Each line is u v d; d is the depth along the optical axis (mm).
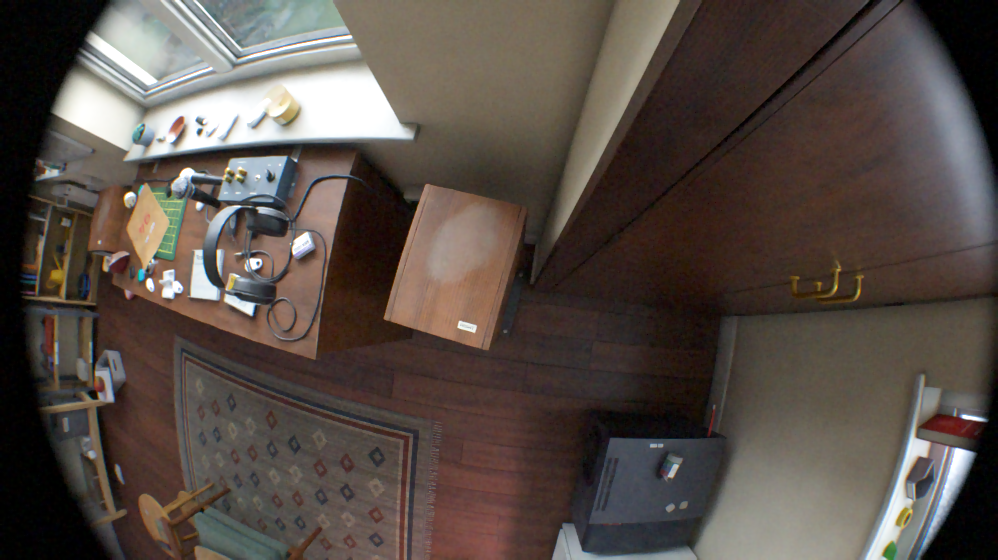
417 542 1382
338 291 744
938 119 71
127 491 1318
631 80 214
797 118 140
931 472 306
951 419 301
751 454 1035
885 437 454
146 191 688
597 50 374
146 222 676
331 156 689
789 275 495
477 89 505
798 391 879
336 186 681
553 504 1416
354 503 1402
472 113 582
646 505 1036
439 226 620
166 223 674
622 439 1066
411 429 1451
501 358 1491
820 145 153
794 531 642
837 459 602
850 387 641
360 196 780
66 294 1229
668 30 133
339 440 1440
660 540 1030
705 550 1055
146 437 1398
